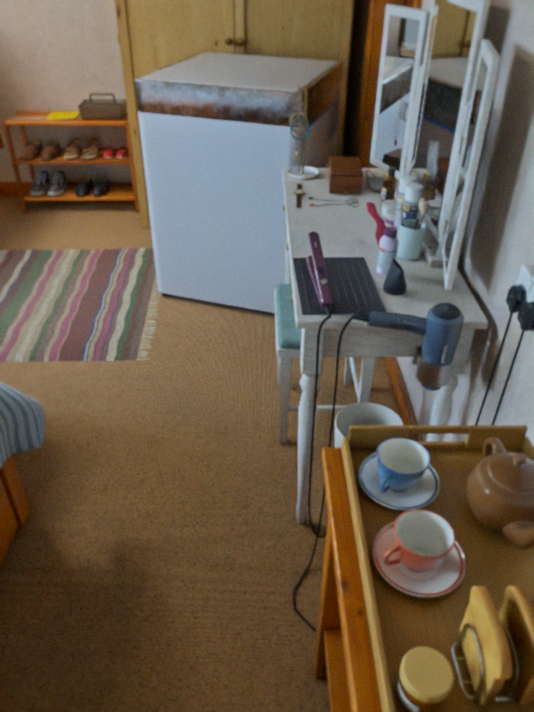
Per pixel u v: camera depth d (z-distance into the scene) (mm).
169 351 2609
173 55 3086
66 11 3470
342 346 1478
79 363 2531
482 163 1494
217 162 2493
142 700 1431
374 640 786
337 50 3083
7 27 3512
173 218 2711
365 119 3147
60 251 3388
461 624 790
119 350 2605
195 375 2472
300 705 1426
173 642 1548
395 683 756
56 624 1584
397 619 826
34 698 1431
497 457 932
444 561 855
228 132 2406
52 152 3680
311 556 1766
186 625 1587
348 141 3739
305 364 1489
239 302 2853
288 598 1654
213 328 2762
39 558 1749
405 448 1025
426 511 891
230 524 1857
